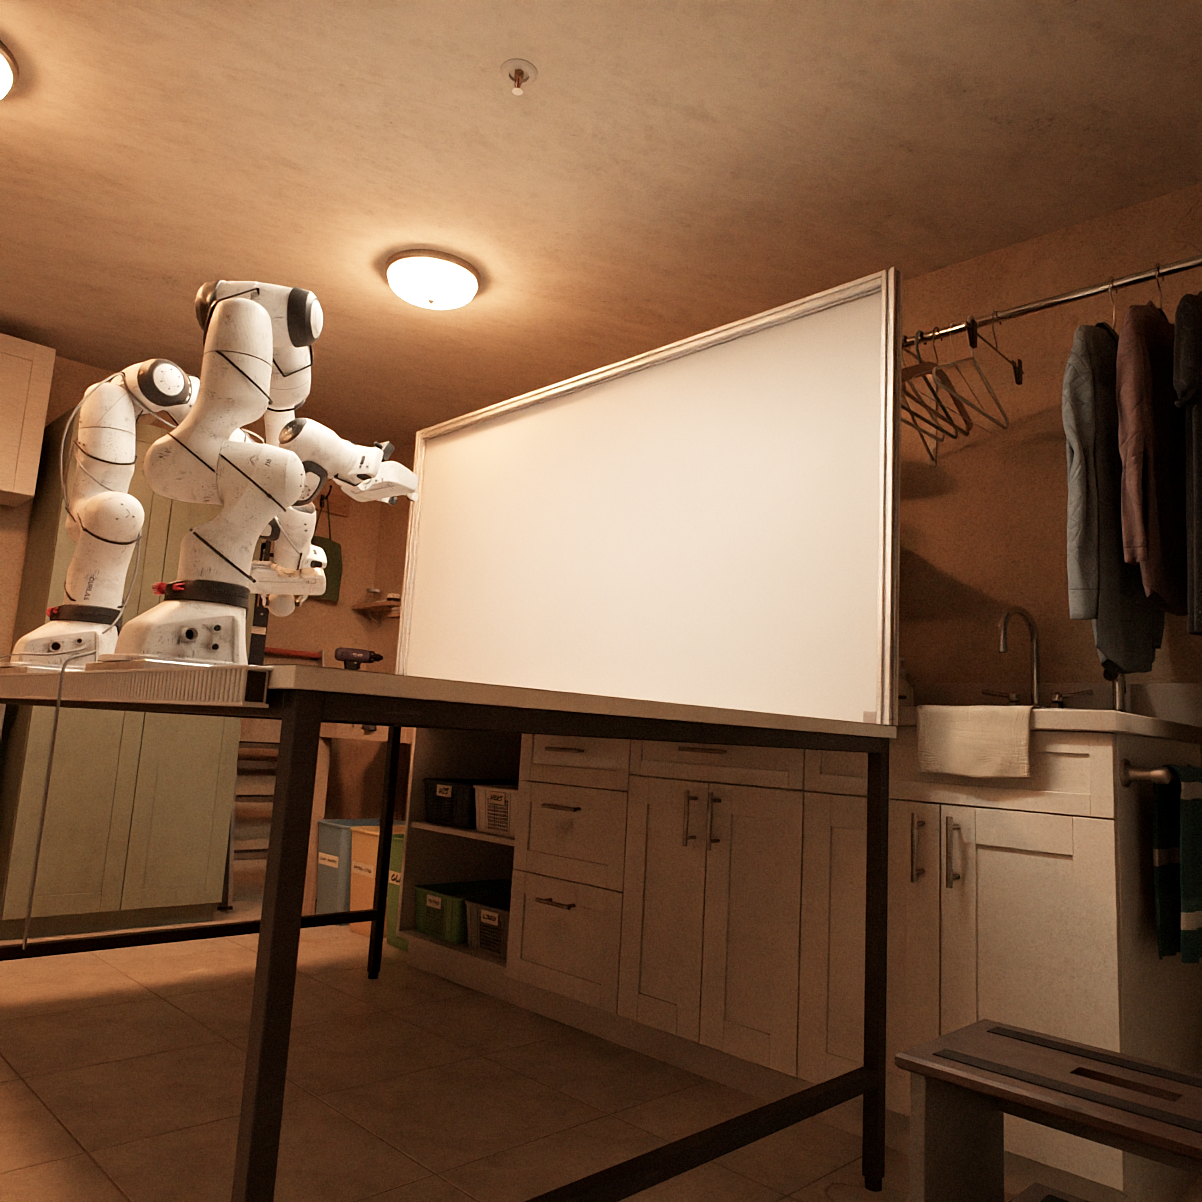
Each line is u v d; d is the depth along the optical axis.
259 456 1.532
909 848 1.914
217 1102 1.966
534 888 2.698
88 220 2.724
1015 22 1.802
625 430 2.566
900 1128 1.920
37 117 2.262
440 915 3.092
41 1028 2.357
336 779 4.538
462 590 3.005
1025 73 1.933
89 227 2.763
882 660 1.888
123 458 2.008
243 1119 0.937
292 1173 1.675
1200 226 2.246
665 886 2.365
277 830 0.973
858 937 1.974
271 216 2.646
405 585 3.206
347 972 3.056
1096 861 1.665
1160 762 1.870
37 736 3.272
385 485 2.043
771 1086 2.145
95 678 1.346
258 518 1.542
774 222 2.533
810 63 1.940
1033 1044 1.097
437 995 2.851
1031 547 2.423
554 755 2.730
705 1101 2.124
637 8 1.820
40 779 3.270
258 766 4.182
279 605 2.437
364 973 3.056
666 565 2.384
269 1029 0.940
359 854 3.673
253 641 3.887
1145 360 1.847
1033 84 1.963
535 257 2.790
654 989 2.343
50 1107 1.894
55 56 2.047
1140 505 1.756
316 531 4.547
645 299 3.016
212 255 2.889
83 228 2.771
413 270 2.801
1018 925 1.750
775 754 2.187
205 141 2.319
